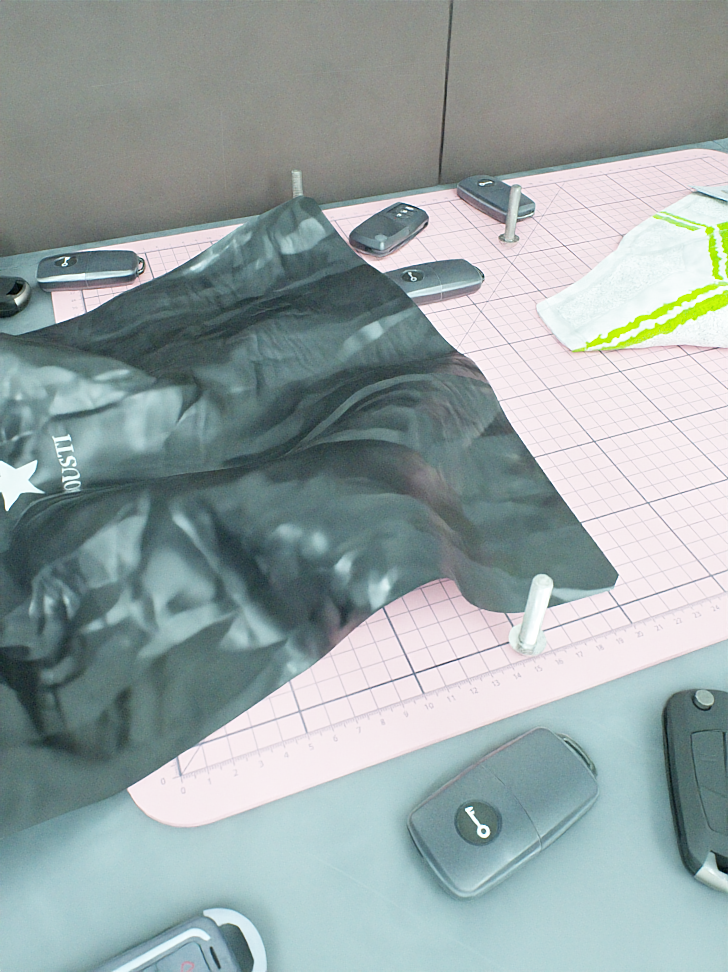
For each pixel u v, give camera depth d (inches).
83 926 10.13
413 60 23.11
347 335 19.09
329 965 9.81
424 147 25.10
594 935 10.04
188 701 12.21
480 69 24.01
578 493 15.60
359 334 19.14
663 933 10.06
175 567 13.16
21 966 9.81
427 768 11.65
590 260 22.31
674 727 11.57
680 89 26.99
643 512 15.23
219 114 22.22
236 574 12.95
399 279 20.45
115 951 9.92
